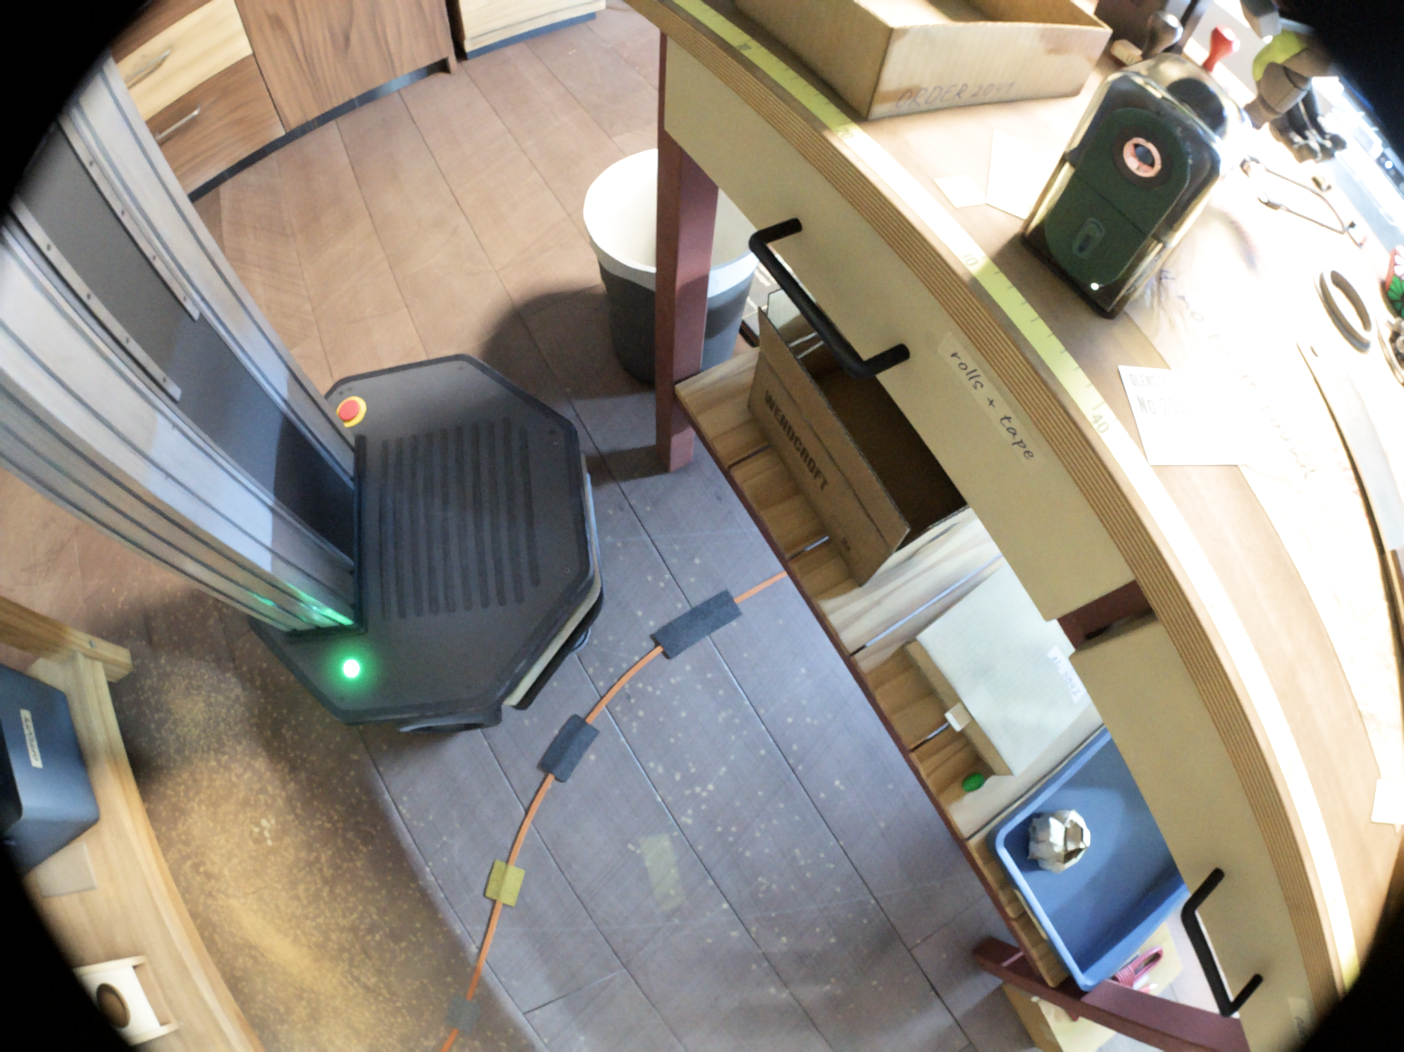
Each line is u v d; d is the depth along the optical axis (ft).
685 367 2.970
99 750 2.522
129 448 1.230
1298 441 0.974
